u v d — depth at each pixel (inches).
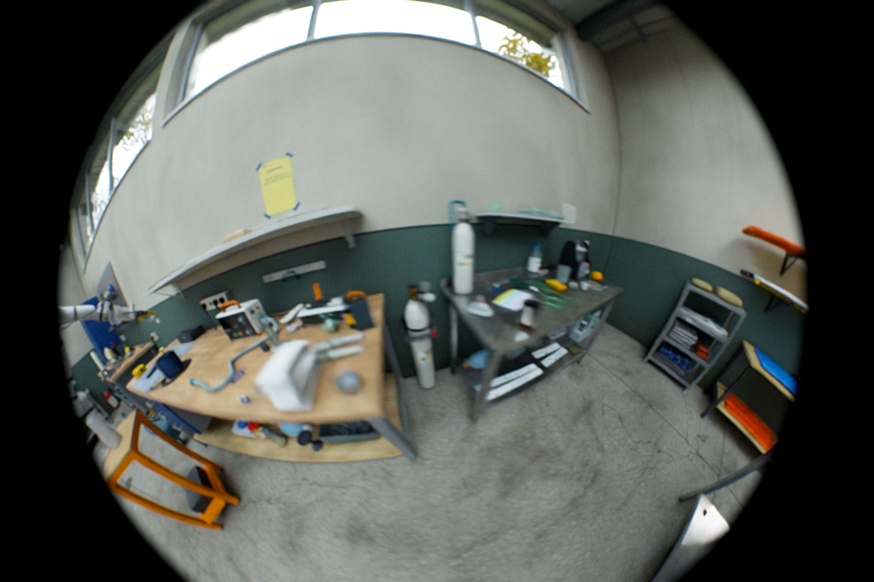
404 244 32.37
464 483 22.26
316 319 23.84
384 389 40.61
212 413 7.17
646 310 40.12
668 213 22.65
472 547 9.79
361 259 31.23
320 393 12.88
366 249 30.64
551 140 27.35
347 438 25.04
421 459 28.01
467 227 27.86
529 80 17.72
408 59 13.15
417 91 17.80
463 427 34.93
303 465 22.35
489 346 19.55
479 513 15.95
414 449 30.32
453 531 13.18
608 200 41.95
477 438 31.71
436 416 38.56
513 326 22.43
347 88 14.30
